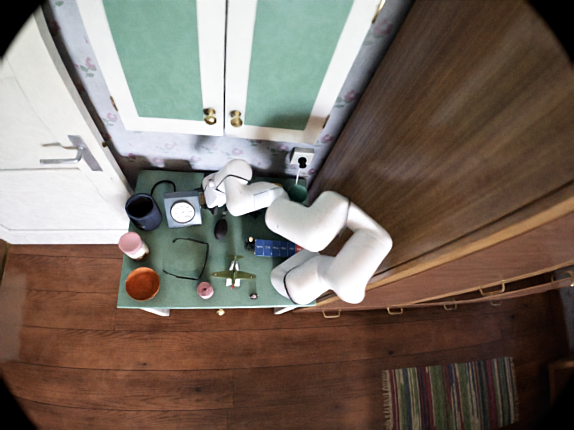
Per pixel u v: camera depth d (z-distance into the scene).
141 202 1.077
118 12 0.448
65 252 1.678
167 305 1.015
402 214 0.649
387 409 1.697
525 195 0.356
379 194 0.754
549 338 2.125
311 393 1.658
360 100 0.883
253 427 1.528
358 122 0.894
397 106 0.677
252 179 1.282
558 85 0.298
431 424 1.700
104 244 1.749
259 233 1.190
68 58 0.689
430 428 1.689
